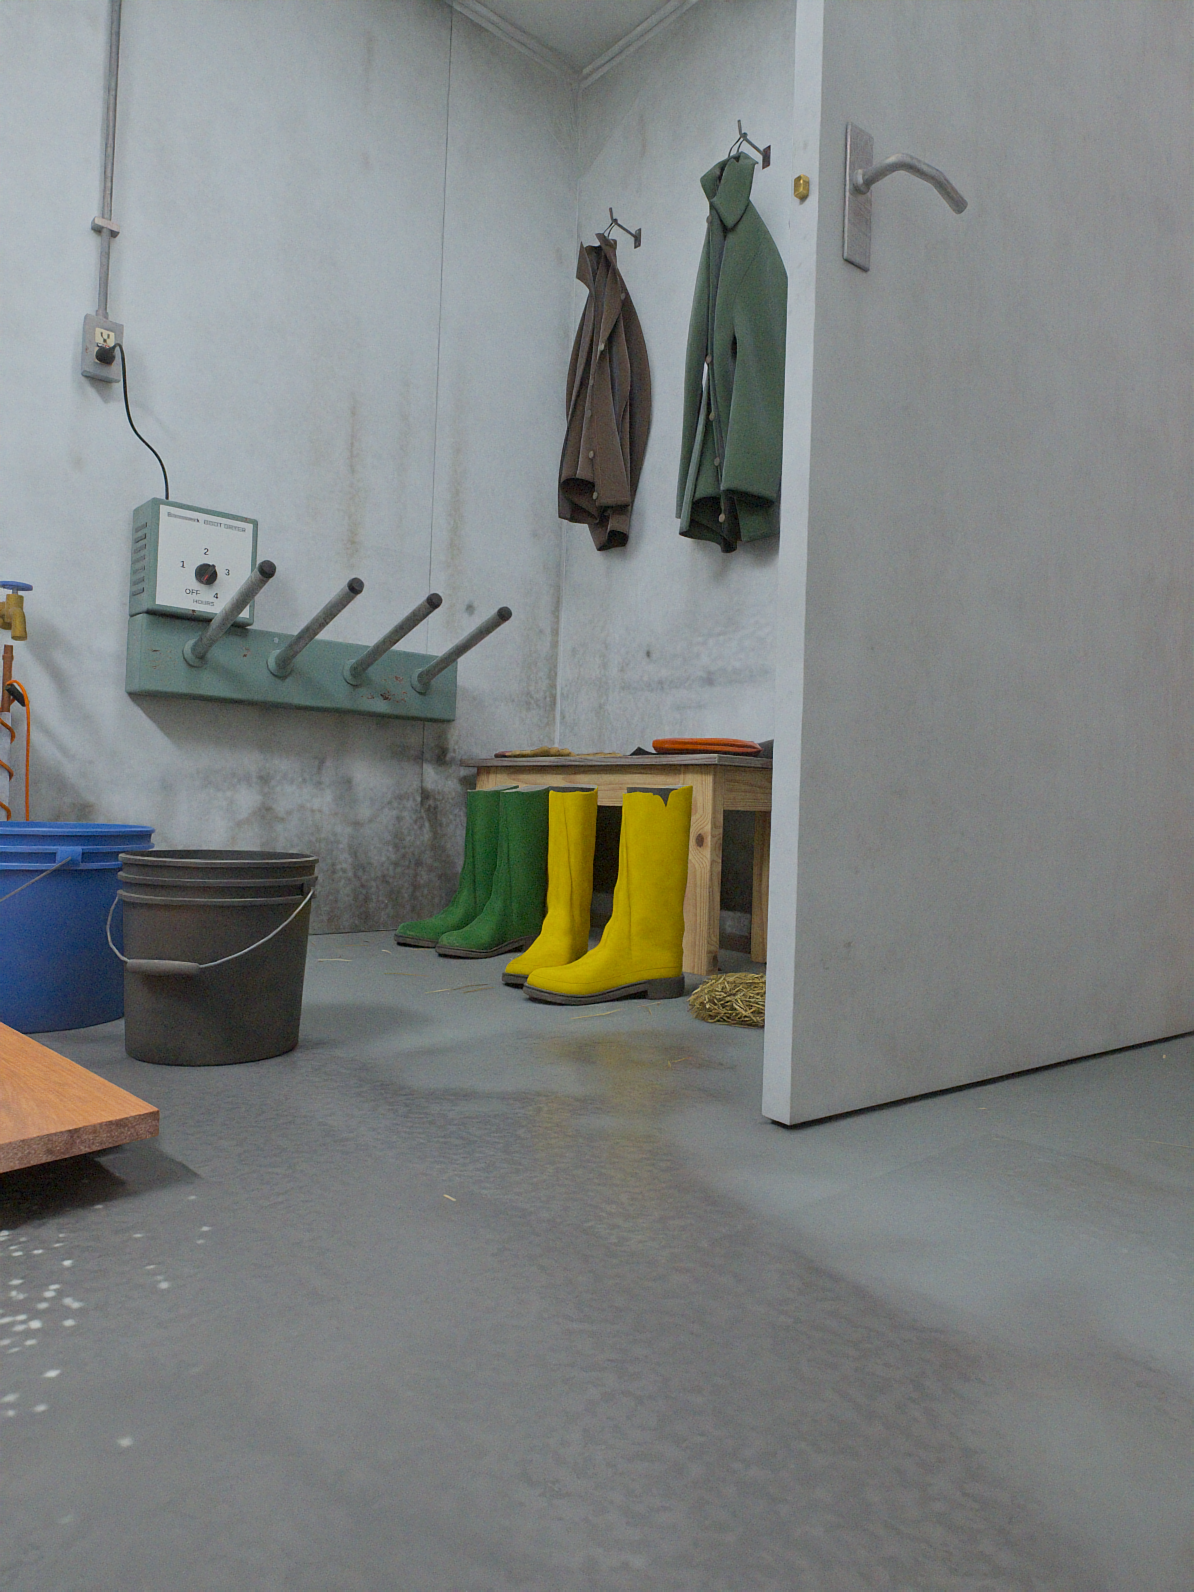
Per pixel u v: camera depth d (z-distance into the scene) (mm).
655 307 2670
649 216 2702
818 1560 451
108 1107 842
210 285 2232
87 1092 881
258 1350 605
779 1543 461
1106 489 1436
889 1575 444
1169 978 1556
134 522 2110
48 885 1354
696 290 2270
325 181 2411
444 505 2639
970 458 1237
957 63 1219
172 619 2086
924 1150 1010
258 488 2307
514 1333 635
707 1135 1033
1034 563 1324
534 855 2268
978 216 1246
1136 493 1488
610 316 2591
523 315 2806
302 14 2370
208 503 2232
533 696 2838
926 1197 886
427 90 2597
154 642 2062
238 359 2274
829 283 1082
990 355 1262
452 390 2653
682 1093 1182
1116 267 1451
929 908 1191
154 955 1221
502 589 2765
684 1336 638
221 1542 449
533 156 2826
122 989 1461
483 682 2725
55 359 2027
